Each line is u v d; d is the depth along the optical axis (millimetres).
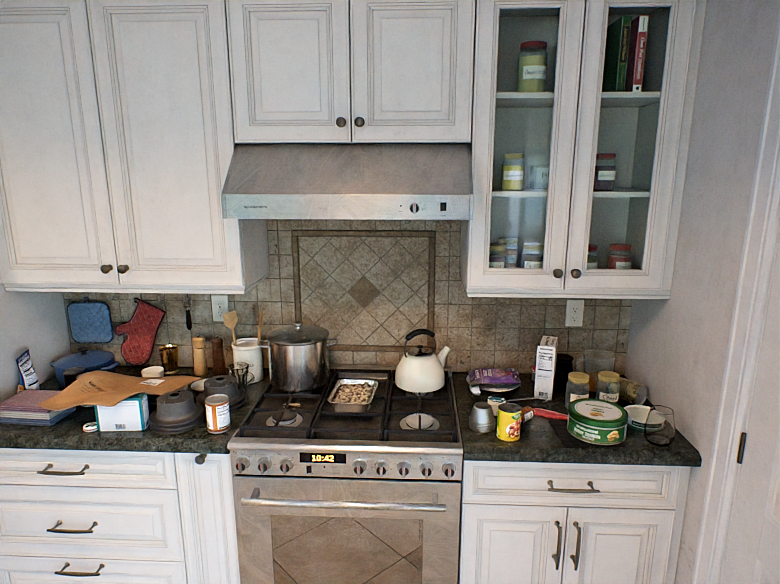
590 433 1722
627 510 1748
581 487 1746
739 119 1492
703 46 1687
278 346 2005
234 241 1897
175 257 1918
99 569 1886
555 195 1802
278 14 1724
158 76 1778
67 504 1864
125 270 1907
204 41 1755
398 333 2298
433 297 2248
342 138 1797
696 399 1704
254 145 1812
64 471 1834
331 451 1703
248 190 1699
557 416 1899
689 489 1741
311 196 1683
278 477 1752
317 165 1750
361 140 1791
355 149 1785
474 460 1704
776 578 1314
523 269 1873
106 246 1924
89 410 1966
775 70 1310
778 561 1308
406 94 1752
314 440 1736
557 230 1832
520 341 2280
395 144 1791
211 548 1864
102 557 1893
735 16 1517
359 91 1761
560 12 1683
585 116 1744
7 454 1820
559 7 1680
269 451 1733
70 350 2388
